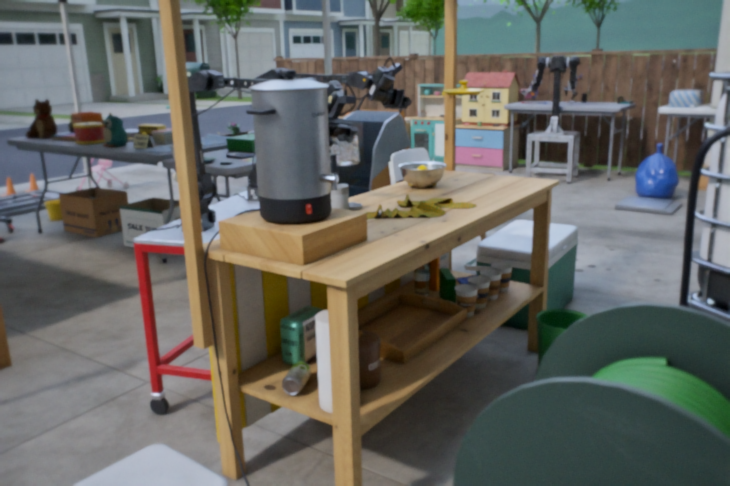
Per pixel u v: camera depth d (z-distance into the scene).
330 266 1.778
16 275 4.297
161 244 2.365
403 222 2.215
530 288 2.913
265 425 2.488
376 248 1.930
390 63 8.738
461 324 2.550
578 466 0.735
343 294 1.715
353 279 1.691
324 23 4.207
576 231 3.545
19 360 3.084
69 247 4.902
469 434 0.810
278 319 2.332
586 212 5.549
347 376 1.775
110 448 2.371
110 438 2.433
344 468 1.864
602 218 5.344
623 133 6.993
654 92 6.996
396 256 1.850
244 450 2.335
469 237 2.263
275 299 2.305
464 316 2.574
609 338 0.952
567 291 3.552
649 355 0.925
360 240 1.990
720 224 3.053
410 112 8.736
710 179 3.134
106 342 3.251
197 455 2.314
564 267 3.432
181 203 1.905
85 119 5.262
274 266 1.794
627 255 4.390
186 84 1.819
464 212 2.330
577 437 0.727
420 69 8.505
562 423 0.734
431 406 2.591
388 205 2.464
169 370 2.506
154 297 3.840
